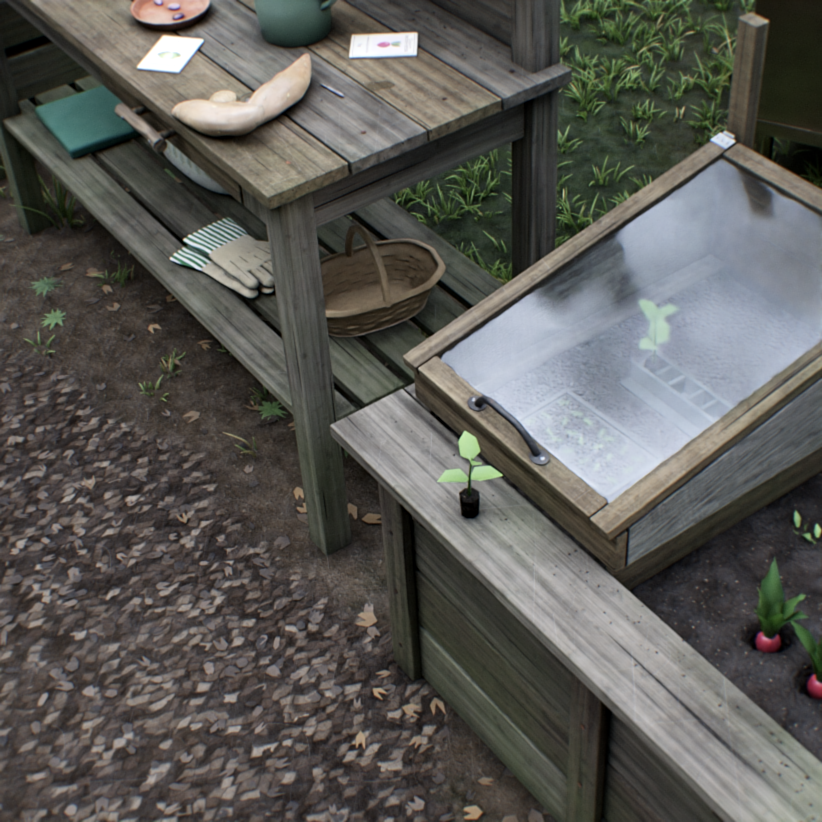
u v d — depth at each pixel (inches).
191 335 129.81
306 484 105.74
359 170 88.24
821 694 71.46
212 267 114.50
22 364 128.18
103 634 104.50
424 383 84.35
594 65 162.08
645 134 149.53
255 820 92.28
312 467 103.06
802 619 74.86
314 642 102.85
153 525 112.35
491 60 95.89
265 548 109.89
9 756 97.09
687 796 74.33
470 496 77.87
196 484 115.49
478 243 137.93
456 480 76.67
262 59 97.78
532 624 73.02
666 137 149.97
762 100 136.89
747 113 87.86
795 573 77.18
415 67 95.75
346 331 107.10
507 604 74.55
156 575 108.44
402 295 105.71
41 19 112.14
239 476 115.90
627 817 81.66
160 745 97.01
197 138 90.67
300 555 109.16
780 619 72.08
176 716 98.72
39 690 101.08
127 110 99.03
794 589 76.45
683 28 164.90
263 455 117.60
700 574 77.48
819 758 68.54
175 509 113.52
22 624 105.68
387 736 96.47
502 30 96.67
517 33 93.69
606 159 143.94
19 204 141.51
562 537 77.17
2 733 98.53
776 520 80.30
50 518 113.58
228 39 100.21
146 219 121.05
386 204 120.66
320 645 102.61
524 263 105.28
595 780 81.29
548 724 85.37
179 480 115.94
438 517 78.80
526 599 74.11
